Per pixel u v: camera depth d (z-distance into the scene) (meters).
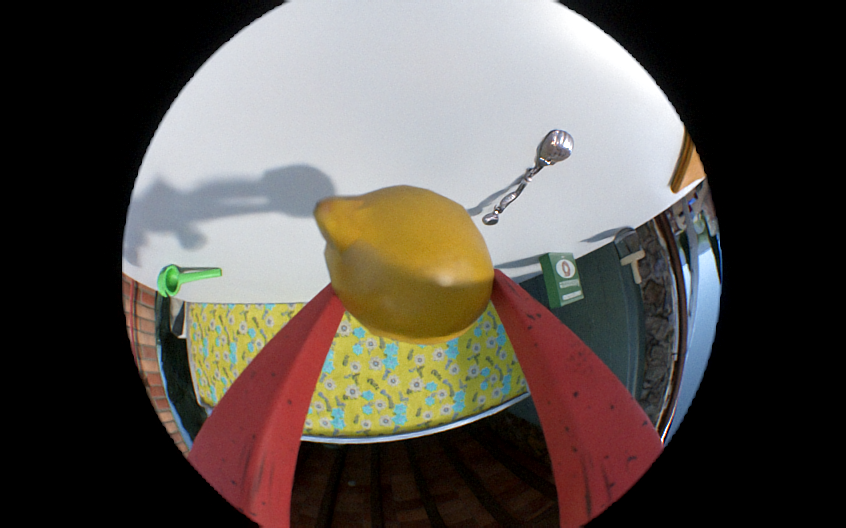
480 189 0.153
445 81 0.059
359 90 0.058
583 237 0.294
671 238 0.257
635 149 0.060
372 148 0.099
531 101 0.064
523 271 0.543
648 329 0.403
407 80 0.057
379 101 0.067
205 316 0.416
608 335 0.454
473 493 0.750
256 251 0.186
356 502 0.640
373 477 1.017
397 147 0.102
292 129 0.067
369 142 0.094
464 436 1.861
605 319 0.480
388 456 1.527
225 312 0.466
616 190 0.132
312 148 0.086
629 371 0.313
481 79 0.056
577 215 0.203
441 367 0.626
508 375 0.667
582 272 0.610
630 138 0.053
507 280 0.057
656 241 0.372
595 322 0.530
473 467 1.164
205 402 0.258
